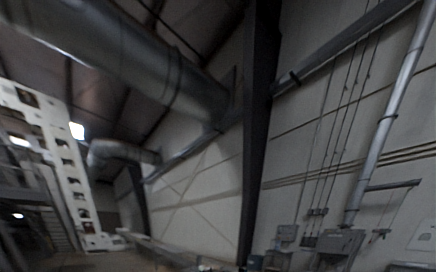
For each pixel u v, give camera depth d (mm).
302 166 3443
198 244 7298
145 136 7592
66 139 5640
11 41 4259
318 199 3381
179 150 6536
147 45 2975
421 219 2450
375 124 2545
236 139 4461
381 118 2258
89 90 5651
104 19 2584
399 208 2585
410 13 2088
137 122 7177
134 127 7540
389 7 2034
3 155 4811
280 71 3297
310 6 2741
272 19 2899
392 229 2702
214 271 1936
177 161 6841
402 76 2051
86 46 2742
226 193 5249
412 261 2624
